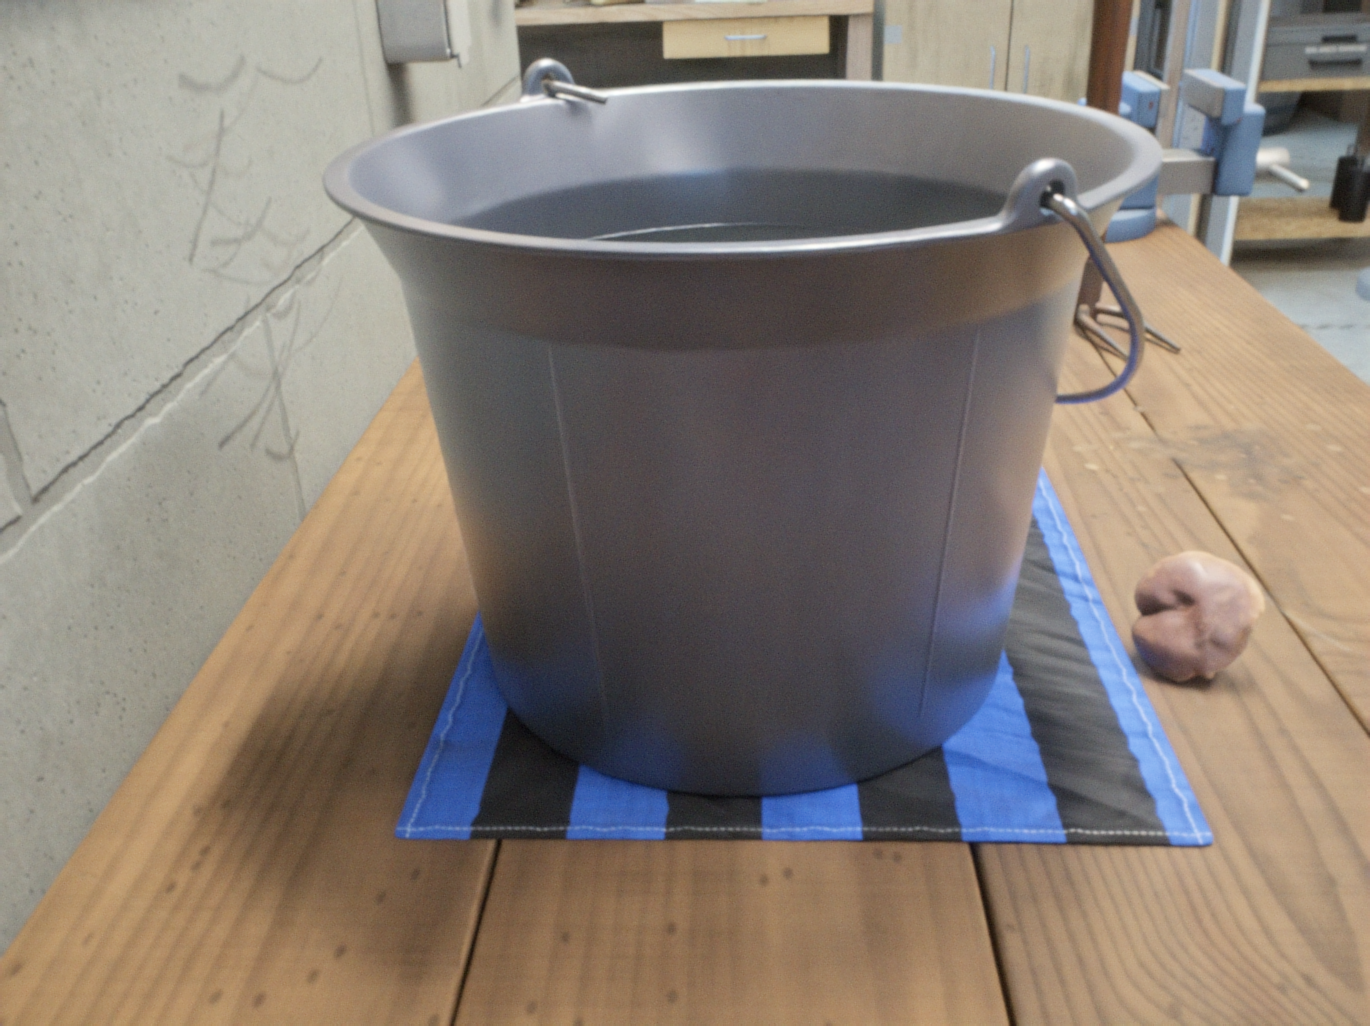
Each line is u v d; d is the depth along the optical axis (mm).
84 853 482
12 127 460
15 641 459
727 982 415
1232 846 463
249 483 670
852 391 402
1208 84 1155
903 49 3798
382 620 627
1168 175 1198
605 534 439
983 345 416
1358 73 3777
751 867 462
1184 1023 394
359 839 484
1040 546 666
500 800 500
